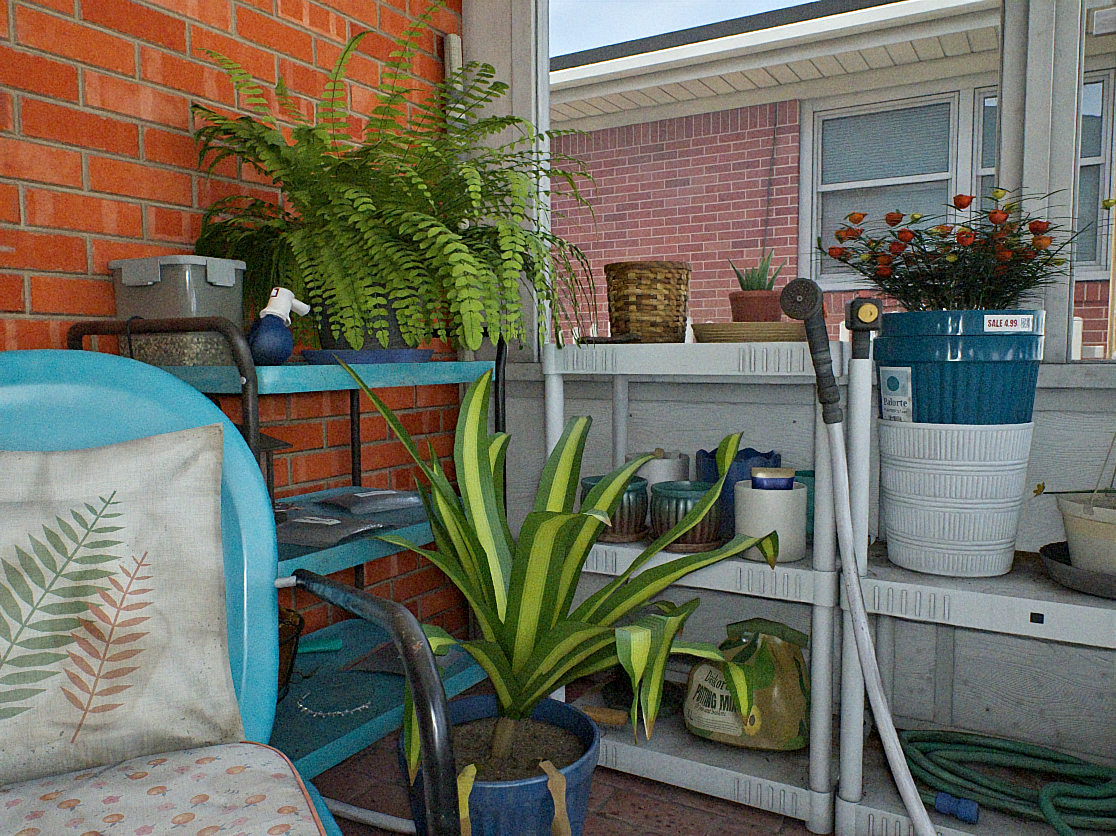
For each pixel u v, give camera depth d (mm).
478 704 1396
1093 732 1652
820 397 1426
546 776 1135
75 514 887
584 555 1284
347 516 1616
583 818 1238
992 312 1357
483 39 2258
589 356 1676
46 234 1373
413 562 2194
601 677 2202
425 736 631
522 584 1088
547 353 1720
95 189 1440
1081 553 1373
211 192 1636
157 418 1051
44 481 911
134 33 1490
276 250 1445
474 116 1376
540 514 915
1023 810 1417
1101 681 1639
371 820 1536
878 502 1826
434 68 2197
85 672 837
